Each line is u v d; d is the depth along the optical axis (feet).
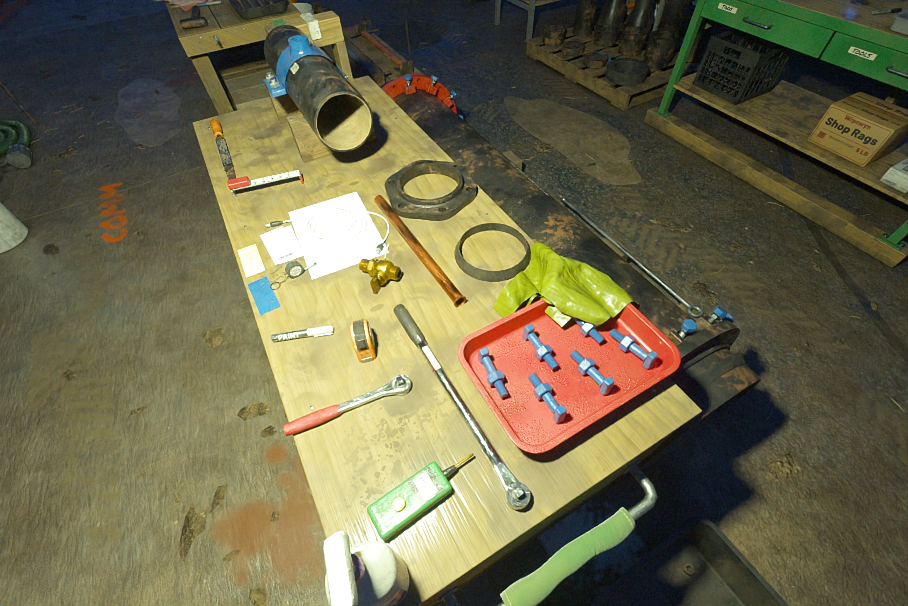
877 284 6.553
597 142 9.268
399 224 3.699
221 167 4.507
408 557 2.203
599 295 3.083
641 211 7.789
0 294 6.994
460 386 2.808
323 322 3.175
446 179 4.249
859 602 4.103
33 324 6.576
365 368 2.916
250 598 4.272
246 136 4.889
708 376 3.563
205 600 4.277
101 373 5.984
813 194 7.495
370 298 3.308
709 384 3.553
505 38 13.051
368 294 3.334
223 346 6.207
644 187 8.236
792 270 6.786
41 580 4.430
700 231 7.415
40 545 4.637
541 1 12.204
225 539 4.613
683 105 10.162
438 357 2.953
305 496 4.865
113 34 14.309
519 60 12.020
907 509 4.594
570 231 4.783
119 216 8.172
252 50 10.358
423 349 2.899
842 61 6.190
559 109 10.218
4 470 5.165
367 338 2.823
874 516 4.561
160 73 12.231
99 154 9.600
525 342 2.989
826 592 4.160
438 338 3.053
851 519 4.550
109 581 4.405
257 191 4.222
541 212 4.991
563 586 4.257
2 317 6.684
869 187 8.024
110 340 6.338
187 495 4.916
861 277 6.650
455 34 13.345
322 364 2.947
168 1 7.993
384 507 2.273
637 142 9.226
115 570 4.466
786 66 11.278
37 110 11.033
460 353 2.778
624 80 9.973
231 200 4.144
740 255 7.026
